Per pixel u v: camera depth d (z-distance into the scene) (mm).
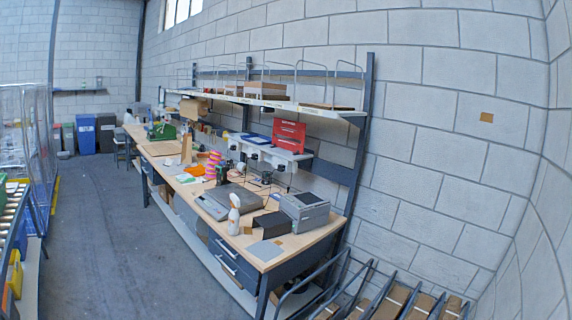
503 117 656
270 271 998
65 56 4543
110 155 5006
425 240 1012
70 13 4350
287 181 1941
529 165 518
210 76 2858
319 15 1552
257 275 1069
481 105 761
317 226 1296
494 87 687
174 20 4052
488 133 735
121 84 5564
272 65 1996
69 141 4515
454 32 830
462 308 661
